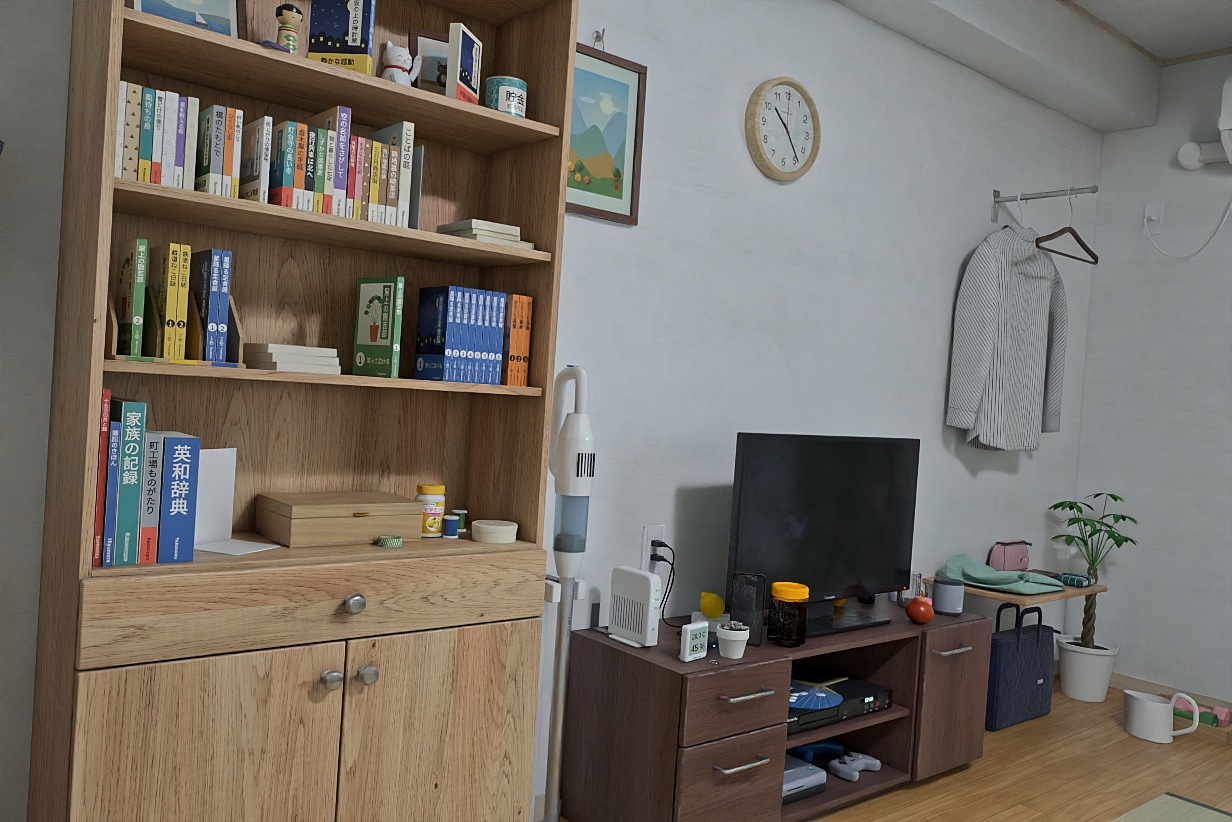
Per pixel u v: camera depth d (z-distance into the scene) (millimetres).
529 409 1908
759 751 2144
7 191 1527
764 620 2480
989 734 3095
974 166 3288
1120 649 3734
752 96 2570
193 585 1451
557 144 1872
